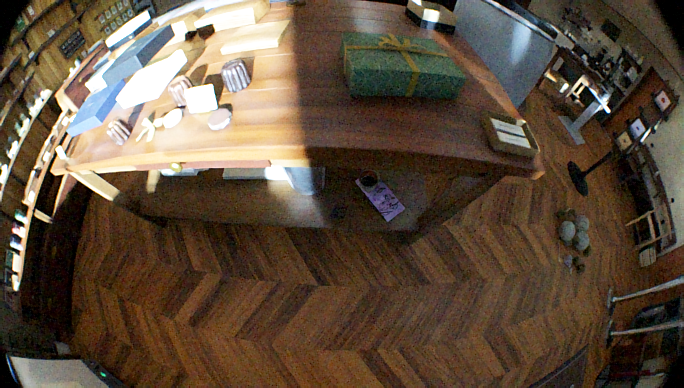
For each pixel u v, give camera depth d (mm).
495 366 721
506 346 763
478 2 447
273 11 533
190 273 889
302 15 502
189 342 742
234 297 864
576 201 1155
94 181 475
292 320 842
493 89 379
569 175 1265
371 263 960
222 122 287
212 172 853
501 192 1141
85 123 245
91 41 656
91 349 529
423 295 901
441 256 977
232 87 318
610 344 527
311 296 890
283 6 558
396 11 556
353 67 277
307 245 984
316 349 792
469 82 377
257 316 838
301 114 306
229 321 815
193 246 947
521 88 595
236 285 888
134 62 201
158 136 291
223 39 444
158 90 281
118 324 689
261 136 288
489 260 967
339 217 755
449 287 914
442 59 312
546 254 973
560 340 717
